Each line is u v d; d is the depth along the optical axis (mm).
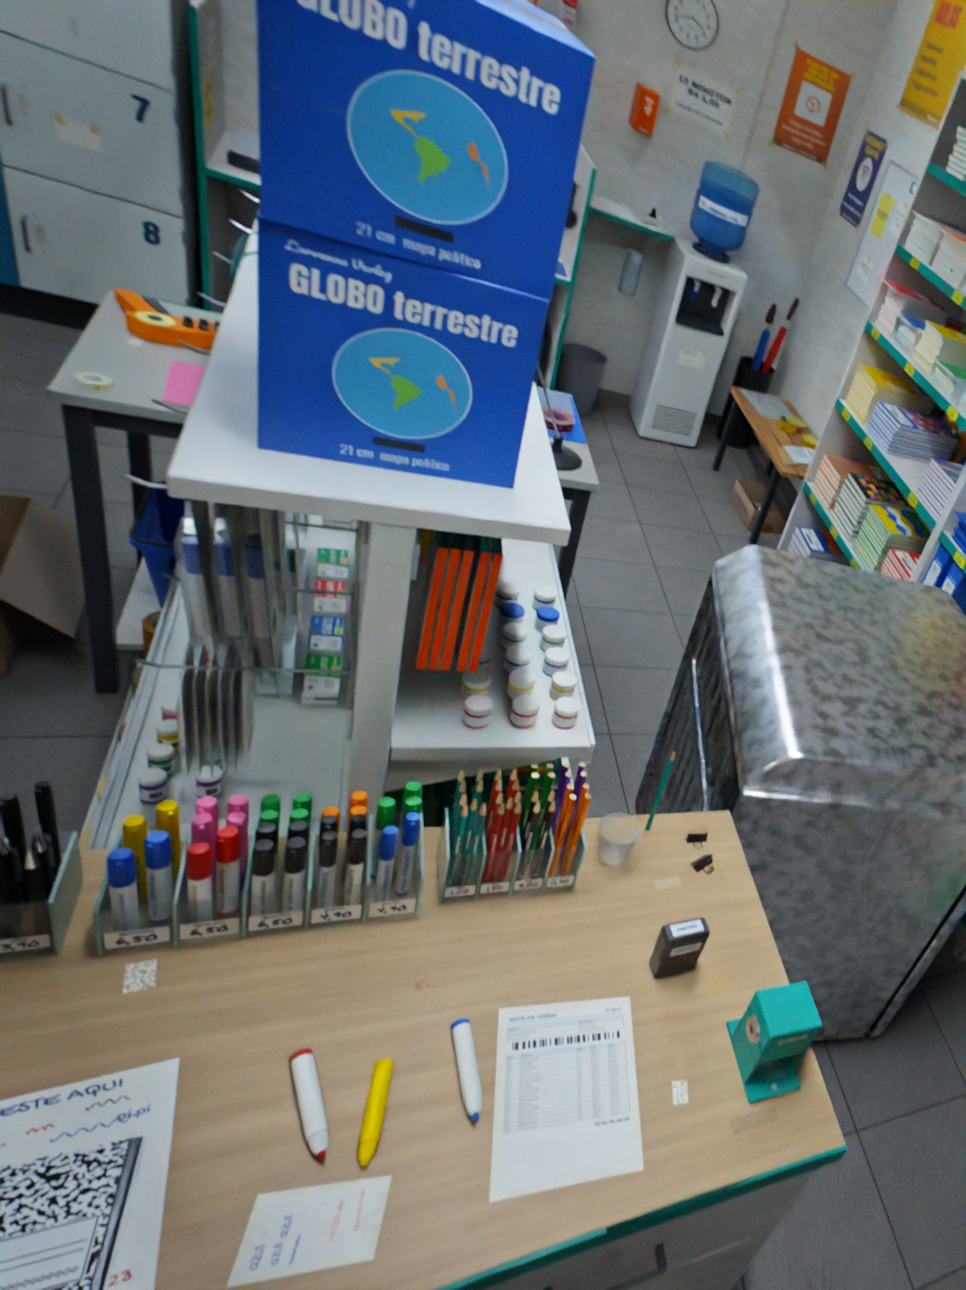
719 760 1662
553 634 1284
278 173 710
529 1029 975
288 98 685
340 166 724
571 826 1101
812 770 1486
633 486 3933
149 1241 715
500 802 1014
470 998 974
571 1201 862
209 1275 719
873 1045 2168
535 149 778
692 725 1925
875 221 3984
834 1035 2076
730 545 3888
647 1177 908
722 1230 1050
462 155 757
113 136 2806
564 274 3600
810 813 1537
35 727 1902
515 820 1021
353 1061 877
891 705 1695
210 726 989
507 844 1043
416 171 749
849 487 3275
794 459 3787
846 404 3328
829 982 1915
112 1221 711
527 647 1288
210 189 2990
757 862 1576
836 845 1616
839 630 1836
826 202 4382
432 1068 902
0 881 782
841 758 1497
